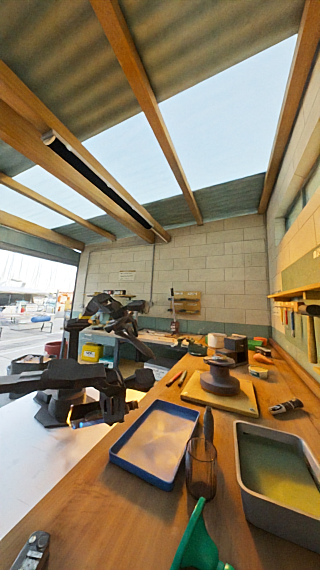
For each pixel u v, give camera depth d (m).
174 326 2.014
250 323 2.025
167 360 2.106
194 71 0.903
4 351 3.449
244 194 1.918
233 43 0.812
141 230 2.366
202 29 0.769
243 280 2.135
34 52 0.836
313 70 0.837
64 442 0.540
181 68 0.895
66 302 6.765
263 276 2.057
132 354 2.557
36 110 0.865
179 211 2.275
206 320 2.226
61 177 1.310
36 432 0.576
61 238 2.921
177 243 2.581
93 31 0.770
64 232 2.898
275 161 1.379
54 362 0.370
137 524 0.314
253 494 0.318
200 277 2.355
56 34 0.780
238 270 2.178
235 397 0.723
